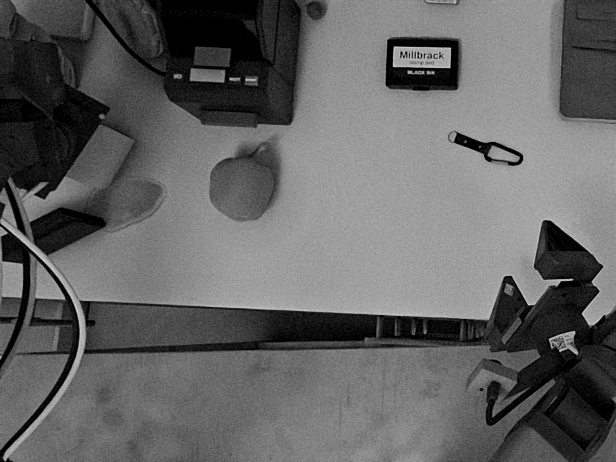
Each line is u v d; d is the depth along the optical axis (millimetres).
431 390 819
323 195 866
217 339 1725
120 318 1726
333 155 873
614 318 598
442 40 878
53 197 859
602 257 863
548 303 642
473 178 873
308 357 821
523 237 865
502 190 872
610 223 869
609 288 859
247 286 850
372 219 864
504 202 870
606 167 878
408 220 864
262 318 1734
